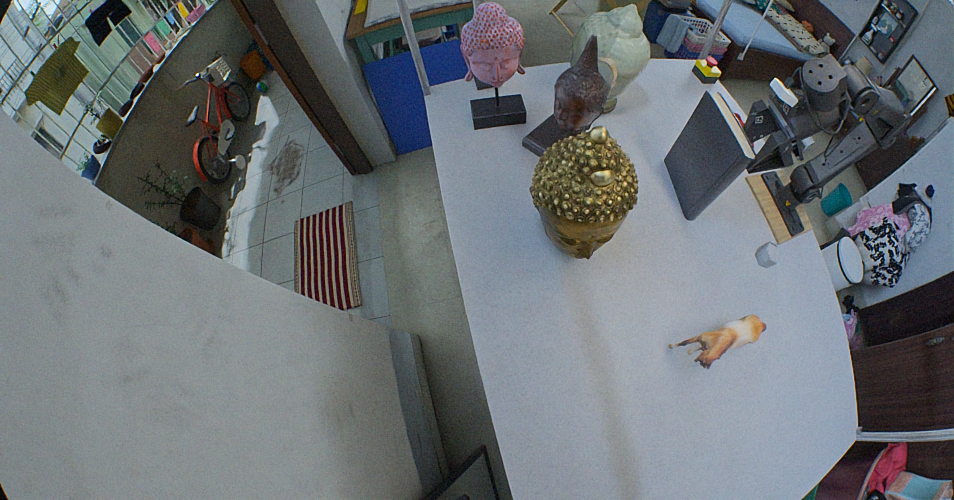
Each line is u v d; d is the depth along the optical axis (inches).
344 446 19.96
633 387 19.00
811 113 9.58
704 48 28.83
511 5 89.78
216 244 62.34
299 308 20.41
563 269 22.37
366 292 55.17
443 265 56.16
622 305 21.11
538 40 79.59
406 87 52.00
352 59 43.33
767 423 16.26
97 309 4.64
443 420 46.60
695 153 20.01
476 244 23.49
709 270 21.42
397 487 25.34
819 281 19.74
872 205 34.83
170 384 7.57
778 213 22.23
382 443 26.43
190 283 10.45
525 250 23.07
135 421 4.96
